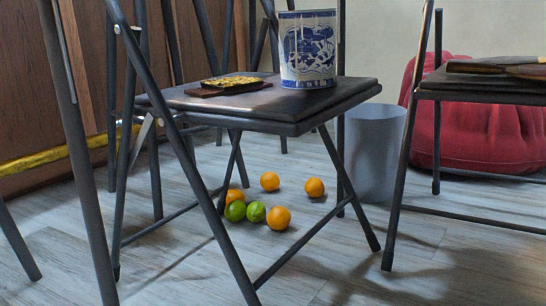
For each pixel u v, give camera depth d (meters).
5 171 1.285
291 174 1.610
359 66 2.175
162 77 2.032
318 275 0.995
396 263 1.026
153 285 0.988
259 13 2.402
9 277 1.046
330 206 1.336
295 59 0.773
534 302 0.872
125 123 0.780
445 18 1.890
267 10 1.017
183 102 0.728
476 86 0.760
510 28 1.768
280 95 0.744
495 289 0.917
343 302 0.900
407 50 2.021
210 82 0.797
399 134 1.290
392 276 0.978
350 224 1.220
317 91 0.763
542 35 1.716
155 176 1.254
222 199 1.269
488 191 1.385
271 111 0.633
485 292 0.909
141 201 1.439
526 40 1.750
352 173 1.335
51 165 1.611
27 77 1.507
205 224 1.262
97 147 1.708
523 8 1.723
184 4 2.085
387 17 2.026
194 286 0.977
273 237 1.171
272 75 0.973
